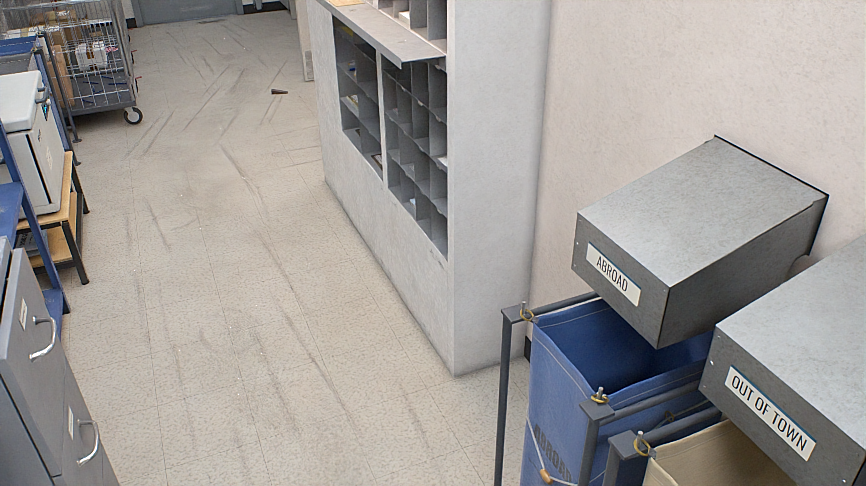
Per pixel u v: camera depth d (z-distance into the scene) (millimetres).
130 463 2188
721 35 1368
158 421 2342
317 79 3480
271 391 2464
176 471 2162
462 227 2181
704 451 1240
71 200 3413
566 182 2053
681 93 1514
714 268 1194
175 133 4460
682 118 1529
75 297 2950
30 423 1245
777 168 1323
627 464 1452
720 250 1199
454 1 1791
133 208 3616
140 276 3082
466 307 2365
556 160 2077
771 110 1296
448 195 2149
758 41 1286
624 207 1358
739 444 1290
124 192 3770
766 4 1249
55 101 3859
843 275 1081
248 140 4347
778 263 1270
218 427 2320
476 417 2352
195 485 2117
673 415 1408
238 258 3200
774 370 990
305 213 3551
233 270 3117
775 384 989
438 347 2604
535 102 2054
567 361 1367
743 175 1330
